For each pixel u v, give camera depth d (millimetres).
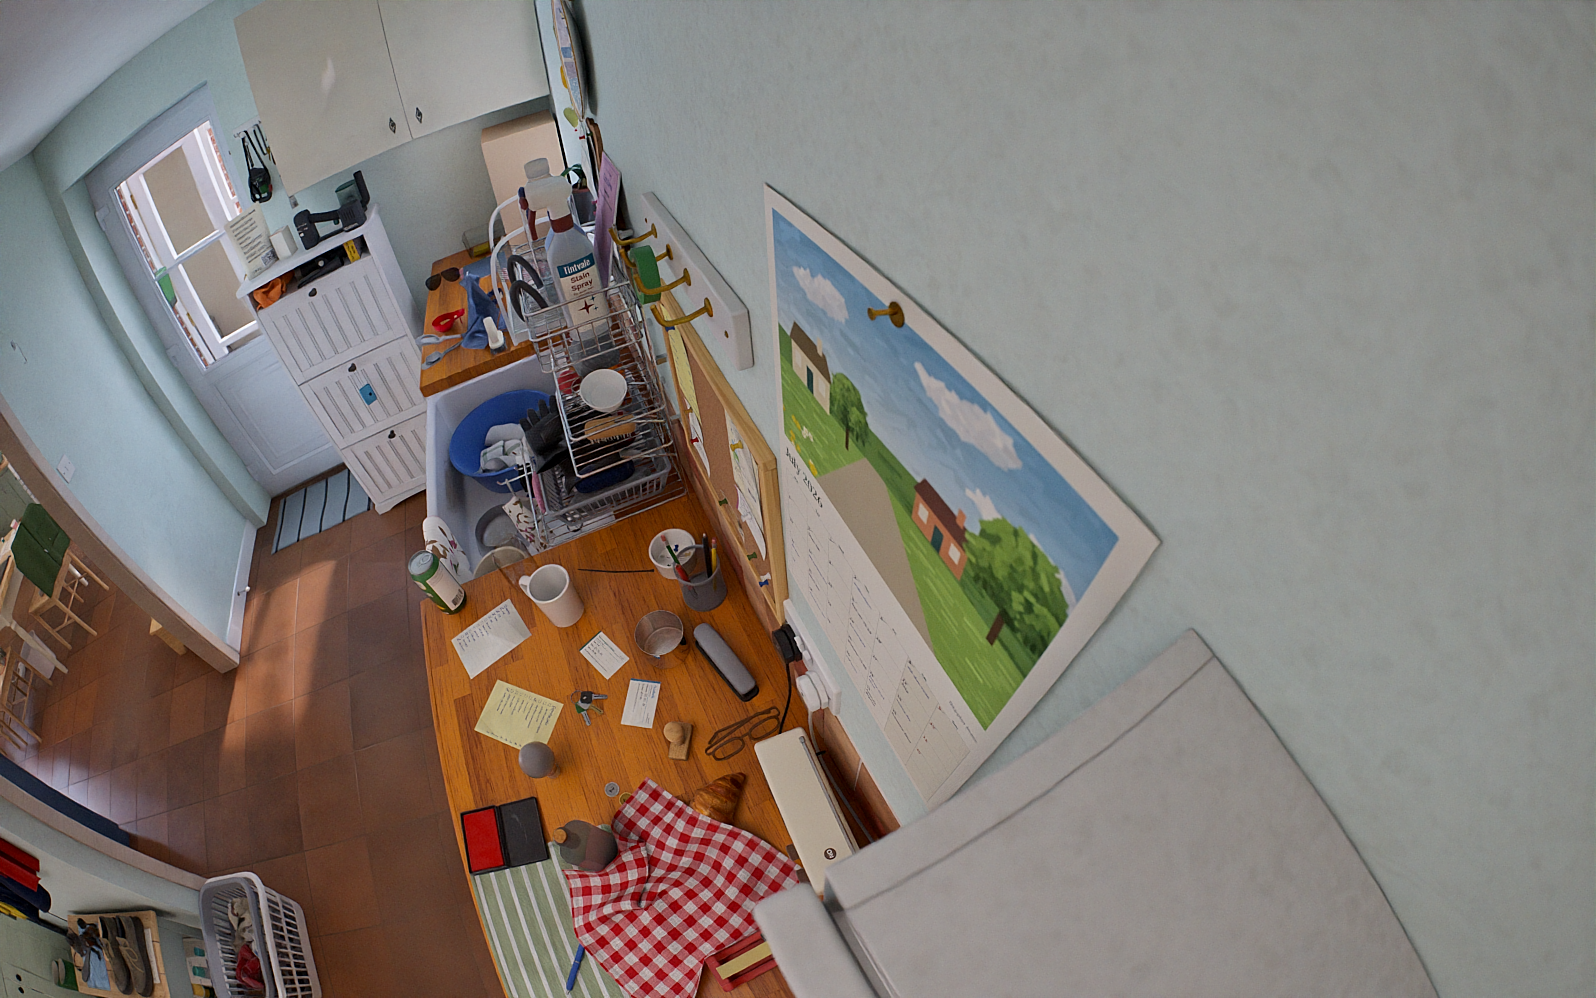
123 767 1310
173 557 1558
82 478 1034
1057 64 129
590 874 730
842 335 319
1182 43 94
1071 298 165
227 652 1753
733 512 839
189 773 1421
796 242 327
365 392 1980
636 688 961
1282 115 82
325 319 1716
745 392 574
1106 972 99
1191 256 121
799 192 305
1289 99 79
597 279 833
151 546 1418
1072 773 135
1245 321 114
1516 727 58
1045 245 166
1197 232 116
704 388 712
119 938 505
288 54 1045
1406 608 89
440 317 1712
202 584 1727
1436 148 54
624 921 701
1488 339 58
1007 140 160
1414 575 86
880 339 282
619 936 685
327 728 1695
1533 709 54
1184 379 138
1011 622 260
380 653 1930
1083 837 123
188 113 1119
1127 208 133
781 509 610
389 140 1466
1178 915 106
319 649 1913
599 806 824
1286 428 112
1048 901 113
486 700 932
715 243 488
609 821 809
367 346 1885
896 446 308
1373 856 98
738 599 1078
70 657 1581
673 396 1090
